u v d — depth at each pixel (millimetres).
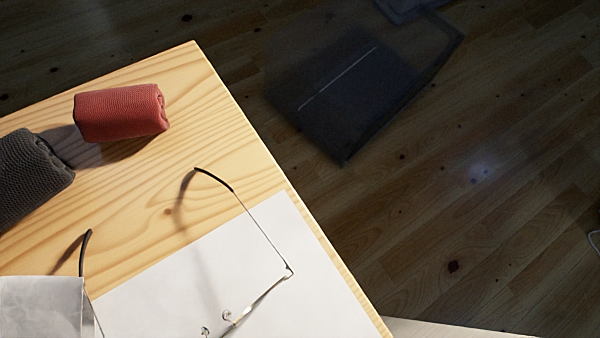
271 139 1215
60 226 269
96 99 269
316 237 288
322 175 1181
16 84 1192
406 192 1190
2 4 1326
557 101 1438
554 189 1261
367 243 1103
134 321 248
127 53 1295
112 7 1377
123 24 1348
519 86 1447
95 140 278
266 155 313
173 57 345
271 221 288
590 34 1640
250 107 1258
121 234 272
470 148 1292
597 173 1313
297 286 270
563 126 1387
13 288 226
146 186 289
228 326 253
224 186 297
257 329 255
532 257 1145
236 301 261
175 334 247
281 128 1237
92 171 289
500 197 1223
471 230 1159
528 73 1484
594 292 1119
